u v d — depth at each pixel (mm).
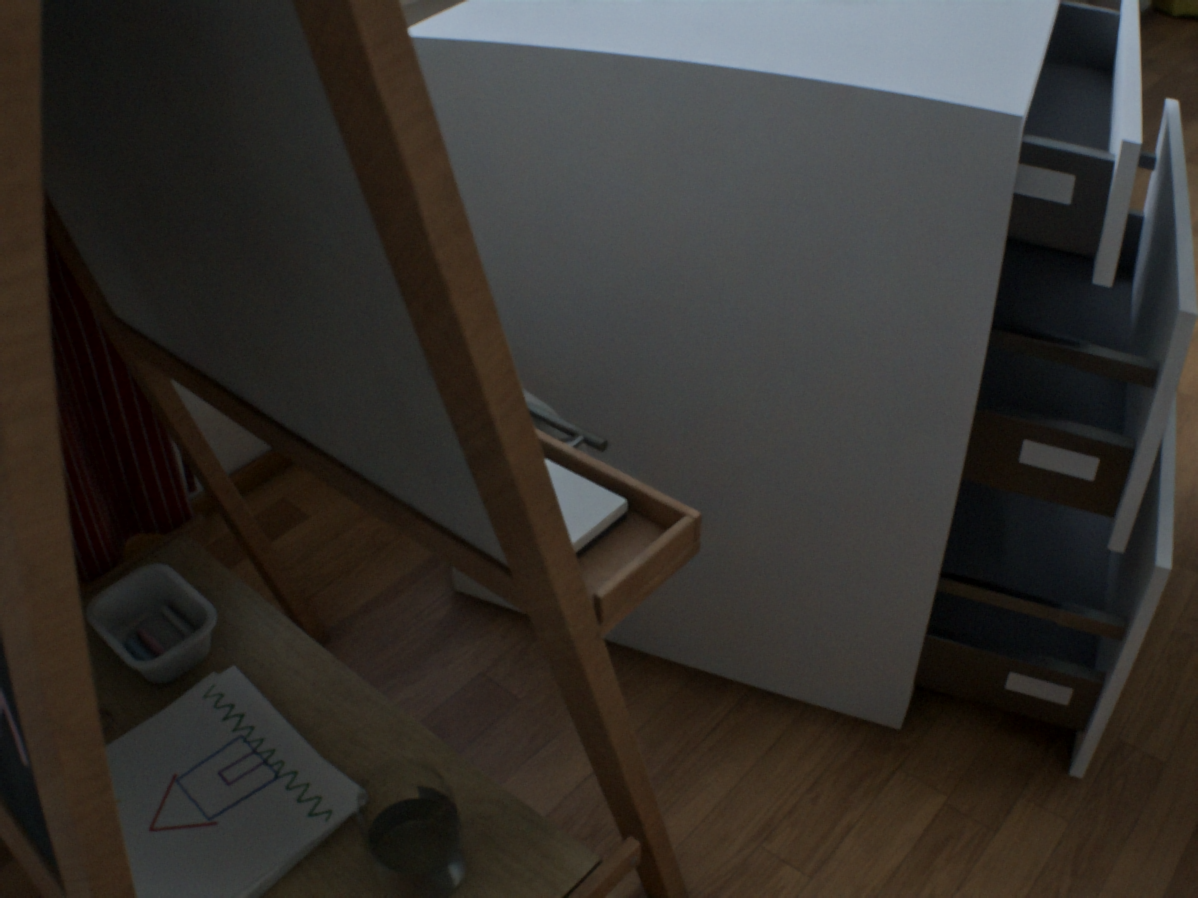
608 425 1125
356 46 373
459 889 800
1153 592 949
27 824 494
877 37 921
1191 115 2849
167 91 526
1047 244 851
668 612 1248
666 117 898
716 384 1037
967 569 1313
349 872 811
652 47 892
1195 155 2588
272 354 691
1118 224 778
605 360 1078
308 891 796
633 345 1053
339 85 399
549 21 970
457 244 448
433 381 547
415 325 499
